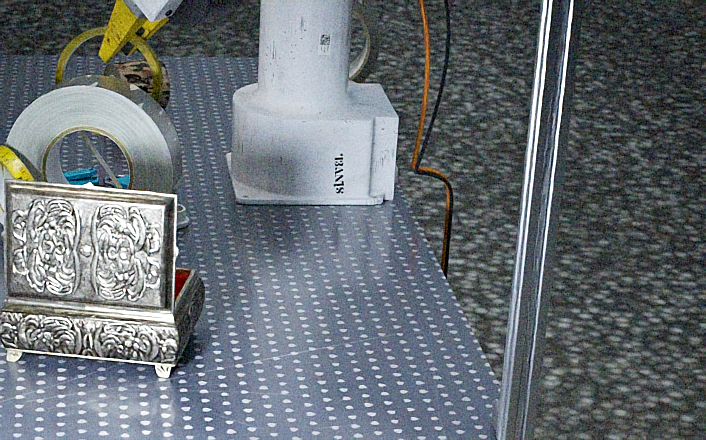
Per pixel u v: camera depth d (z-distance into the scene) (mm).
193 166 1566
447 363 1210
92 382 1156
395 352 1223
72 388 1146
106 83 1316
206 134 1653
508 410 1082
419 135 1553
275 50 1459
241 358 1201
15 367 1171
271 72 1471
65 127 1314
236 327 1248
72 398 1133
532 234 1028
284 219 1454
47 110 1310
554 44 975
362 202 1494
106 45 1405
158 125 1311
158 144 1312
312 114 1469
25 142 1322
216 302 1287
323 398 1151
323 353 1215
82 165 1554
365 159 1479
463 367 1206
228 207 1473
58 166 1365
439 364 1208
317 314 1276
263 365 1193
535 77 997
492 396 1166
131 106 1302
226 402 1138
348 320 1269
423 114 1553
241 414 1124
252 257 1372
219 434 1097
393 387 1171
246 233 1420
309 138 1464
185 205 1473
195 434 1095
